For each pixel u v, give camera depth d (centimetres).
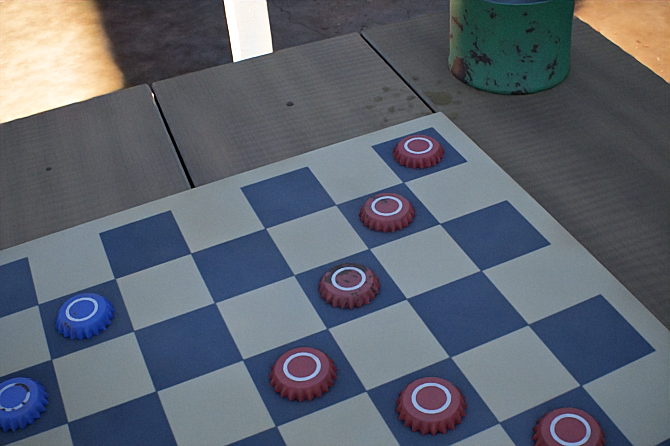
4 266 44.7
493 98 56.2
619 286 40.1
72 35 237.2
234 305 41.2
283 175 49.1
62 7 253.6
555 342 37.7
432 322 39.3
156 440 35.2
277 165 49.9
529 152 51.2
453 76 58.8
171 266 43.7
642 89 55.9
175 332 40.1
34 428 36.1
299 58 62.4
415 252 43.2
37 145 56.0
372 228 44.8
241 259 43.7
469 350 37.8
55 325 41.0
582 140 51.8
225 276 42.8
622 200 47.0
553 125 53.2
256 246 44.5
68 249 45.4
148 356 39.0
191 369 38.2
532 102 55.5
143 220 46.9
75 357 39.2
